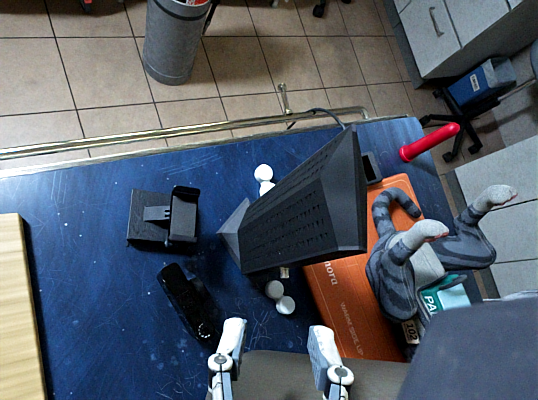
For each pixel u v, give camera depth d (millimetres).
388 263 402
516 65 1797
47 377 361
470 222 458
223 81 1394
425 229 350
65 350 372
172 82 1282
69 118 1139
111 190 420
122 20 1272
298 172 320
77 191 404
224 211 472
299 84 1545
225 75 1403
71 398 366
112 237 411
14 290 350
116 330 395
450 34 1543
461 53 1573
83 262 394
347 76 1671
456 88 1869
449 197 1802
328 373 141
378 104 1719
